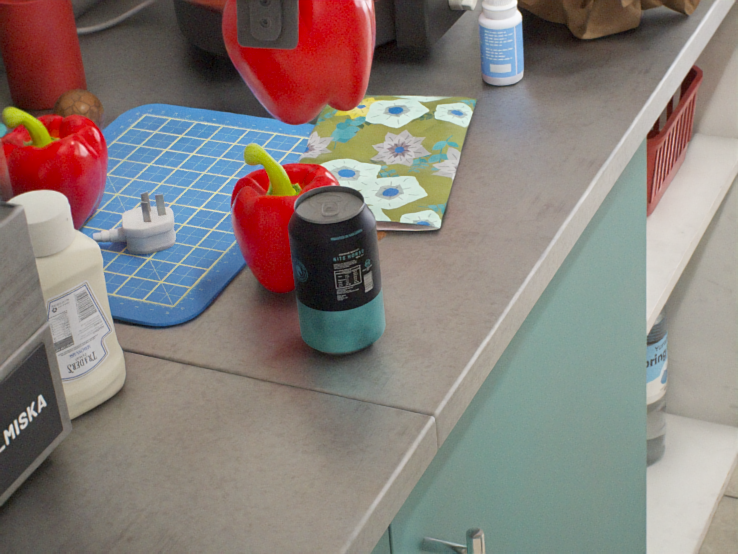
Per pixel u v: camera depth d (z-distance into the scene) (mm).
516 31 1452
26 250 1007
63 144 1265
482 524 1272
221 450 1080
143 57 1588
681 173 1990
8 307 1000
